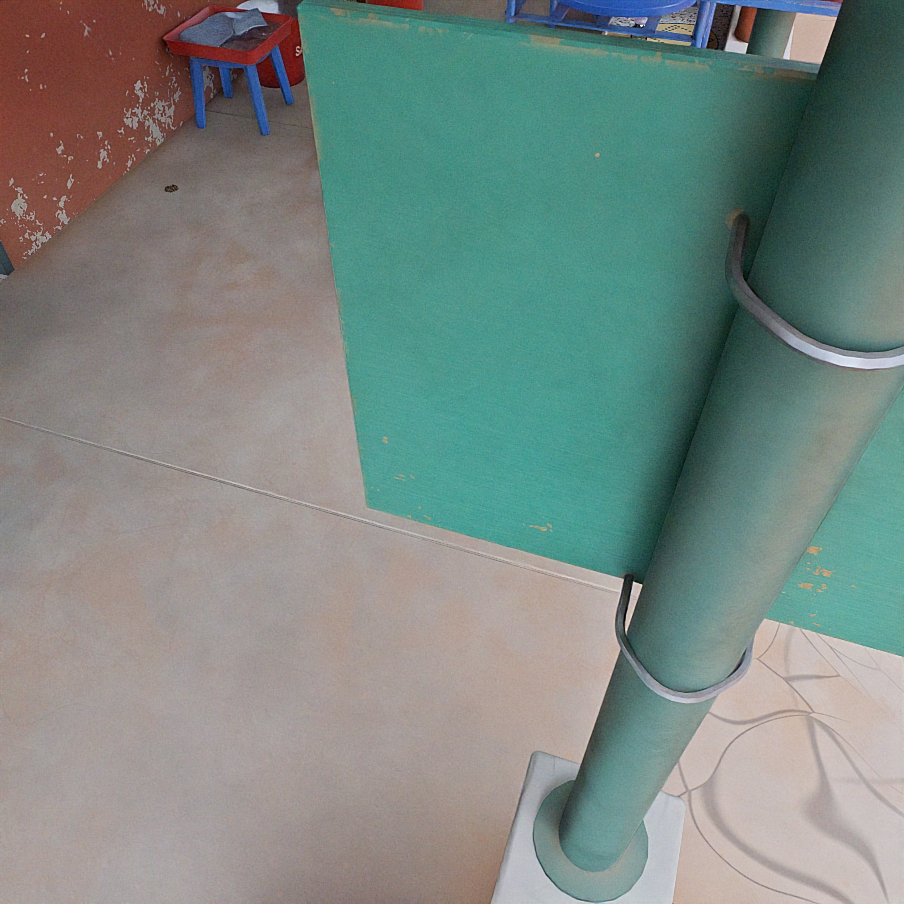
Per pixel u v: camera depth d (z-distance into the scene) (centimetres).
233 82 311.9
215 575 163.3
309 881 126.0
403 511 51.3
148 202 255.4
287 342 210.7
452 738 141.0
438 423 43.7
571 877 73.3
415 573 163.5
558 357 37.4
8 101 215.8
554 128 29.3
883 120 20.0
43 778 136.5
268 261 234.3
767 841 129.8
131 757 138.9
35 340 211.5
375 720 143.2
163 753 139.3
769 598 36.7
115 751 139.6
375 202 34.3
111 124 255.2
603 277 33.3
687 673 42.0
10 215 225.9
